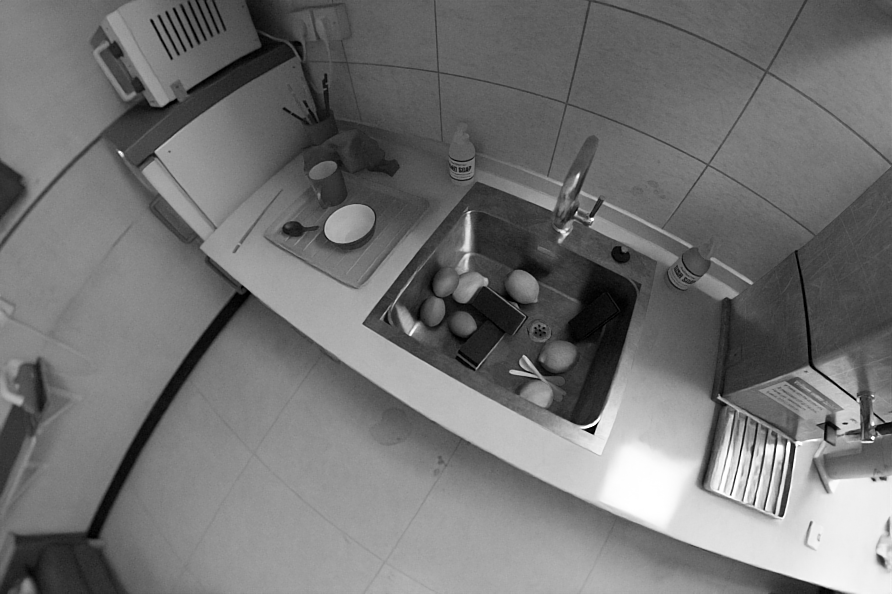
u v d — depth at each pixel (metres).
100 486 0.856
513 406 0.471
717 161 0.404
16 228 0.386
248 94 0.591
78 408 0.735
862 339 0.184
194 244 1.125
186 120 0.485
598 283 0.651
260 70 0.578
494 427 0.458
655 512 0.376
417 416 1.274
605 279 0.627
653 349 0.511
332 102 0.788
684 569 0.876
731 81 0.291
